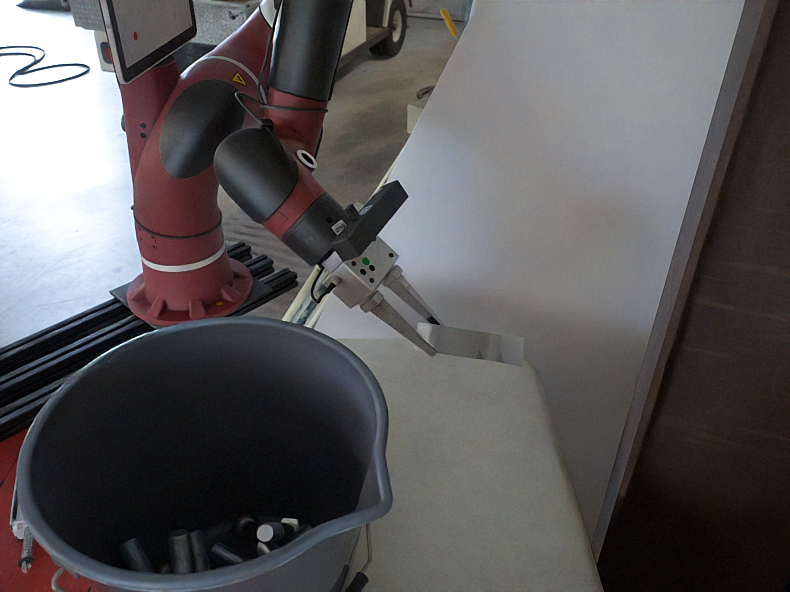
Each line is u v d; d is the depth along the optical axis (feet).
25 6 21.759
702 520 3.052
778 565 3.034
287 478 2.605
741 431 2.727
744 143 2.151
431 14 21.171
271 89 2.967
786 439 2.674
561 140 3.828
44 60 17.135
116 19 2.670
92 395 2.122
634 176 3.770
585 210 3.942
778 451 2.716
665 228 3.827
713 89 3.464
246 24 3.520
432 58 17.623
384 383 3.375
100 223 10.193
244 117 3.189
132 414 2.277
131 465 2.317
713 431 2.775
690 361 2.639
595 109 3.699
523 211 4.074
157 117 3.144
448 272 4.418
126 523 2.313
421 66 17.026
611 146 3.748
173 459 2.458
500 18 3.679
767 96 2.058
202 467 2.543
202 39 11.350
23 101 14.609
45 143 12.712
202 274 3.581
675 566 3.267
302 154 2.770
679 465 2.931
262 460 2.592
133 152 3.251
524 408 3.232
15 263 9.247
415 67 16.951
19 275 9.004
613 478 3.220
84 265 9.222
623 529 3.259
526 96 3.797
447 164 4.120
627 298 4.070
